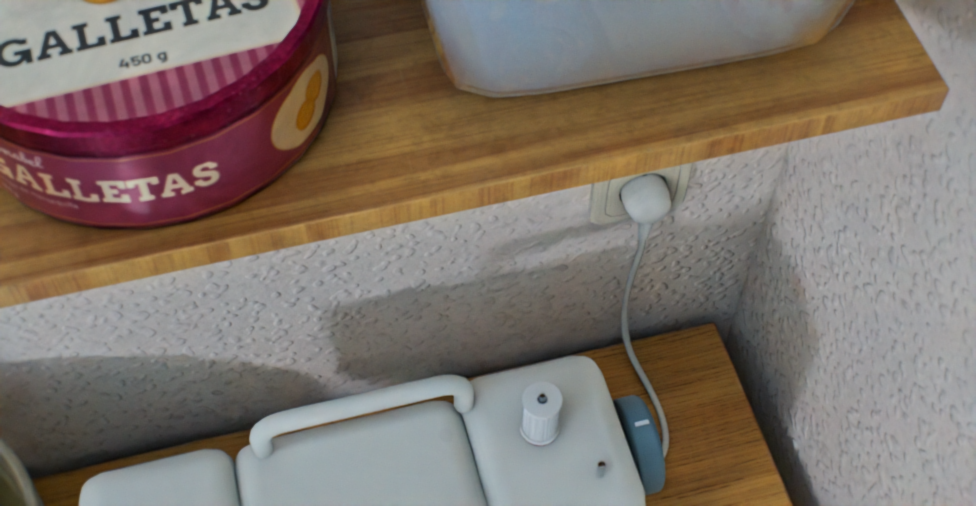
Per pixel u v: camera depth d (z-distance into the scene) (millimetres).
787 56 690
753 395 1305
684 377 1239
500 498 867
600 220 1086
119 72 579
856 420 1067
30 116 564
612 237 1130
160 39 590
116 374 1102
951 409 902
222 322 1079
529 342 1245
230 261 1013
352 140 656
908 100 676
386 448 884
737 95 675
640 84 678
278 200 635
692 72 683
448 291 1132
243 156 607
